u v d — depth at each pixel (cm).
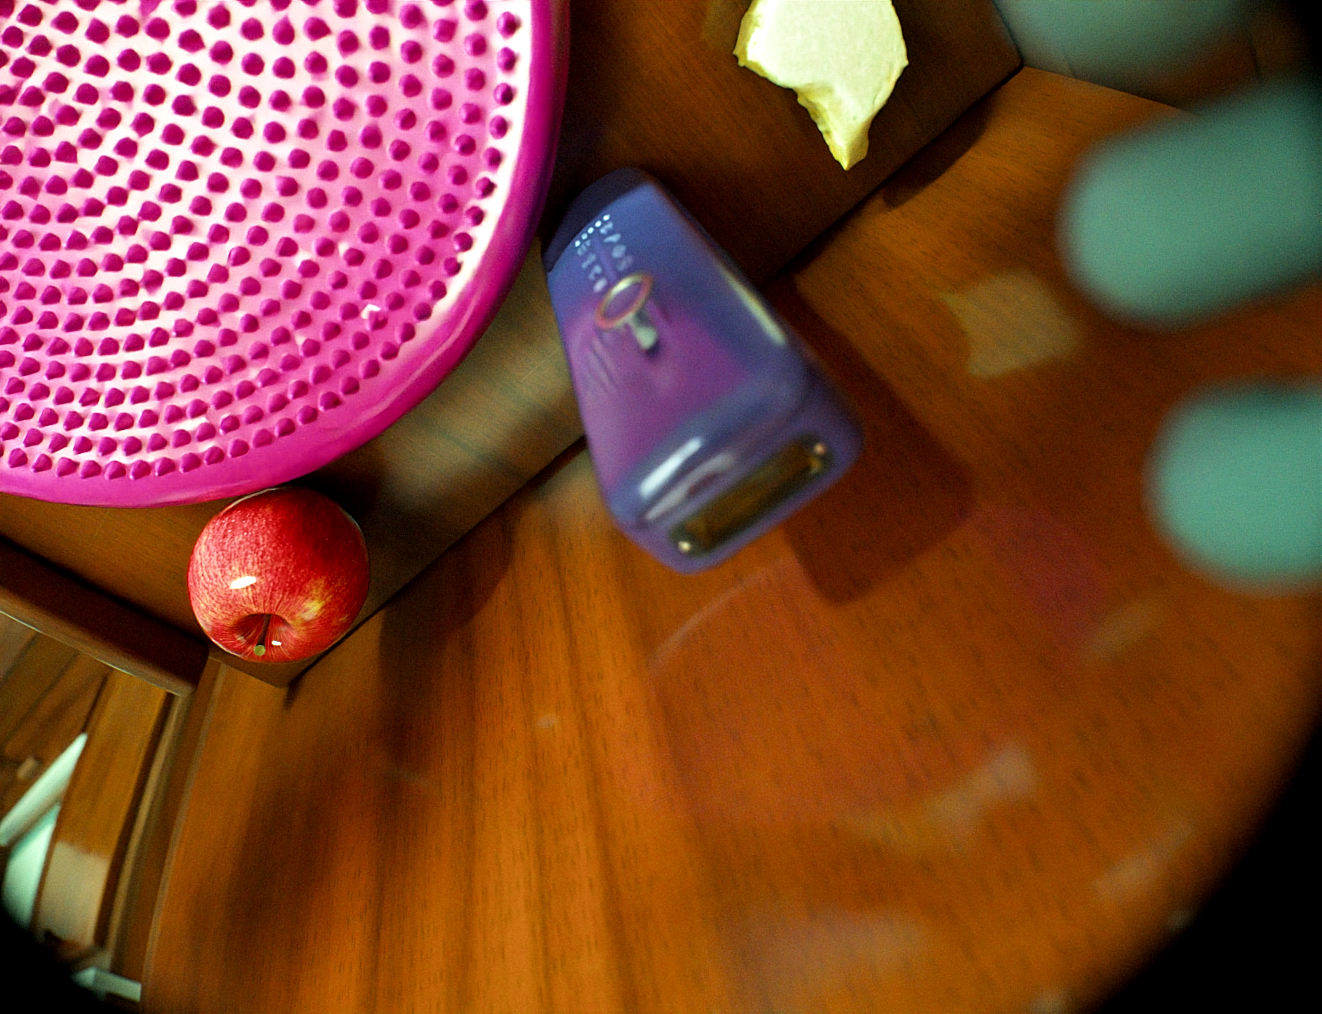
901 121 26.5
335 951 23.1
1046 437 17.0
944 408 19.8
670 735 19.6
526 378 30.1
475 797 23.4
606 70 23.9
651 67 24.0
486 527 34.0
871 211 27.6
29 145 19.2
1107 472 15.4
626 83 24.2
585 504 29.3
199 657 34.5
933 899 12.7
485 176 21.2
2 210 19.4
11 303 21.4
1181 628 12.5
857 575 18.6
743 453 13.0
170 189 20.2
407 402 24.9
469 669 28.1
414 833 24.3
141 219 20.1
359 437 25.4
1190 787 10.8
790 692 17.9
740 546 14.5
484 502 33.4
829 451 13.5
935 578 17.0
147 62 18.1
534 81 19.6
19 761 173.5
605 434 15.1
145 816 88.3
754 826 16.3
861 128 23.3
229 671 47.0
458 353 24.3
